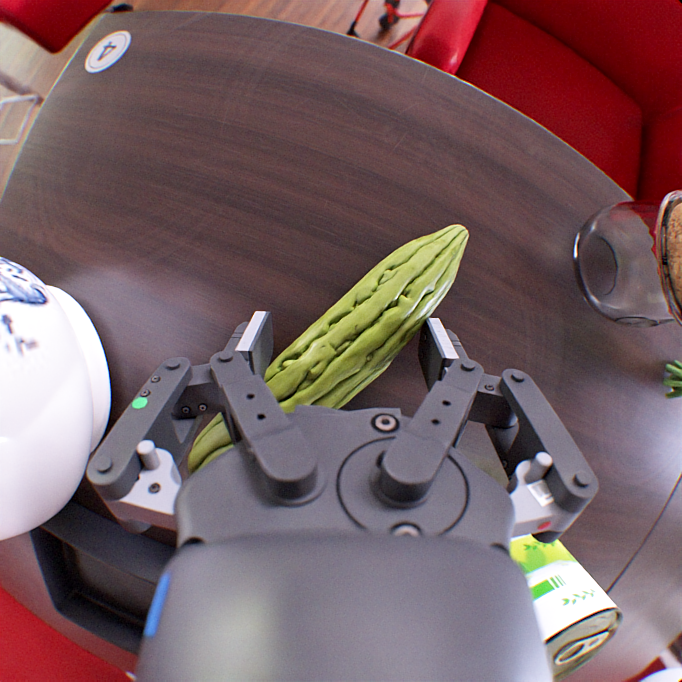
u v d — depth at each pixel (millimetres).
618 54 284
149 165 162
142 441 81
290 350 147
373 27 1073
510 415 114
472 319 177
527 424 94
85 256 167
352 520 67
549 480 78
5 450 78
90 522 174
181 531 63
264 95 159
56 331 115
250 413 87
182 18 147
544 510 73
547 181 168
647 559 214
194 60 153
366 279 147
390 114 162
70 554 188
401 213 170
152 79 154
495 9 326
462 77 346
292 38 154
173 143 161
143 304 172
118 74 151
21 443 86
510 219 171
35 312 105
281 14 1051
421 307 144
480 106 162
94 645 212
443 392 97
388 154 165
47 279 167
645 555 212
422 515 68
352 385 144
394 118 163
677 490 203
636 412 189
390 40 1085
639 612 232
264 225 169
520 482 82
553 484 76
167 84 155
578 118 351
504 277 175
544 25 322
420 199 169
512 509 69
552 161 167
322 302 174
